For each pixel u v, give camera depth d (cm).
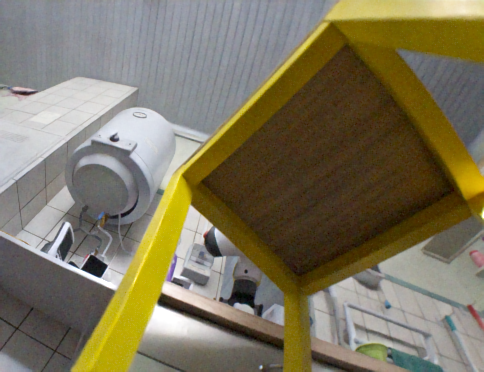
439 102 103.1
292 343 36.2
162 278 29.9
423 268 102.5
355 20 16.4
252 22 151.1
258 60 163.3
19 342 85.0
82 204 127.4
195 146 202.0
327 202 36.0
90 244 121.4
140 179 104.7
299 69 27.0
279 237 44.1
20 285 89.8
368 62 22.3
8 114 164.3
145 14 185.5
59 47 237.2
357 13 16.4
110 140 105.6
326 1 117.5
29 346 84.1
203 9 163.1
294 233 42.0
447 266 101.7
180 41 185.2
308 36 26.4
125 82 227.3
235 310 55.2
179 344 52.4
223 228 45.9
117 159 104.2
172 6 172.5
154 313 58.6
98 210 117.0
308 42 25.4
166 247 33.1
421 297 87.8
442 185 23.6
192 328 55.3
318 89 29.1
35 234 125.0
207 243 81.1
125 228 129.8
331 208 36.0
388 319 73.6
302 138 33.8
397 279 98.5
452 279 93.7
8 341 85.0
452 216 22.2
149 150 111.5
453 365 59.3
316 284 40.7
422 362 56.5
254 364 47.3
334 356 43.2
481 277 76.4
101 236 125.4
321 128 31.4
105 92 205.8
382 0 13.2
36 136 139.6
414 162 25.1
